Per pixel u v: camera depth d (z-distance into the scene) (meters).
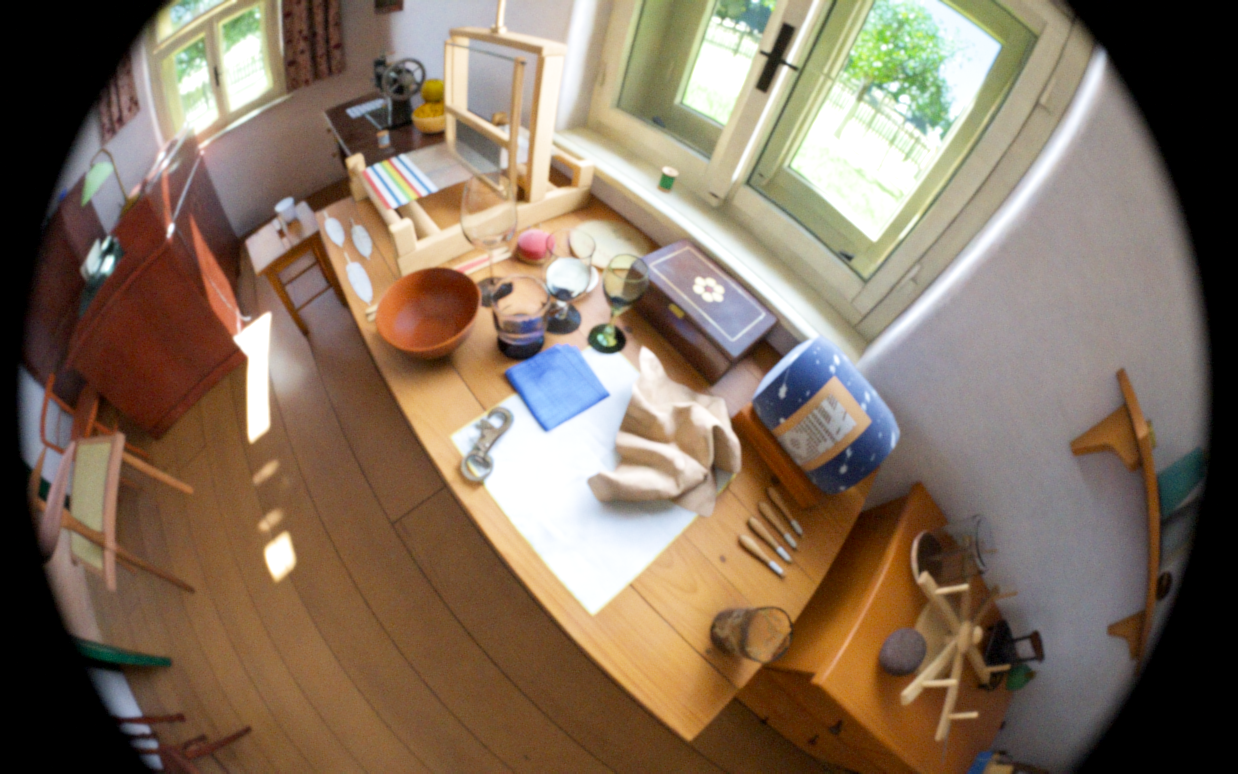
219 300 0.937
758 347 0.695
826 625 0.482
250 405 1.053
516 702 0.849
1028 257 0.248
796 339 0.623
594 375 0.583
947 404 0.458
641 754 0.816
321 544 0.926
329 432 1.113
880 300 0.562
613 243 0.739
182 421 0.890
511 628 0.969
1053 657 0.258
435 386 0.521
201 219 0.812
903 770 0.325
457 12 0.701
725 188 0.666
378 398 1.223
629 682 0.380
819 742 0.587
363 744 0.620
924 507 0.527
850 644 0.386
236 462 0.934
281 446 1.030
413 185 0.581
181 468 0.807
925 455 0.531
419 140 0.838
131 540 0.500
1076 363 0.226
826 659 0.391
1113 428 0.160
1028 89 0.129
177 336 0.730
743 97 0.520
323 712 0.631
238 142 0.993
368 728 0.662
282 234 1.034
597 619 0.416
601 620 0.416
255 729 0.449
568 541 0.458
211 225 0.939
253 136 1.057
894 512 0.582
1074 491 0.258
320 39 0.857
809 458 0.483
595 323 0.638
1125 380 0.130
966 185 0.323
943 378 0.447
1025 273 0.262
